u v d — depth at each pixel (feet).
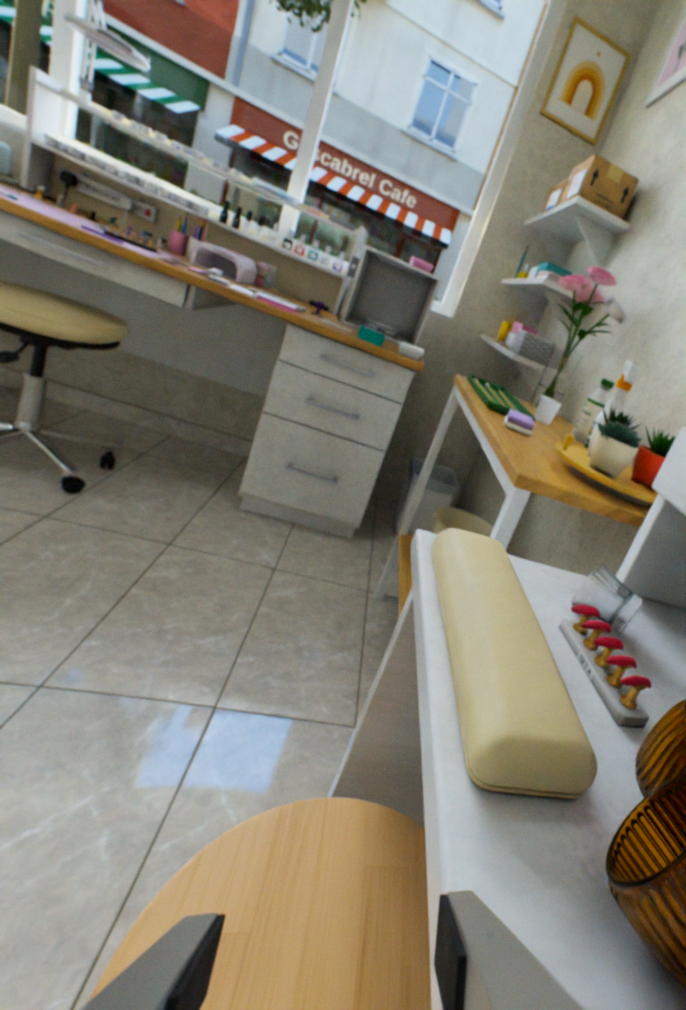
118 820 2.897
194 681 3.865
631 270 5.164
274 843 1.662
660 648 1.831
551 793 1.012
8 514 4.746
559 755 0.995
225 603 4.754
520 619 1.337
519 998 0.314
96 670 3.651
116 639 3.943
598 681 1.429
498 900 0.803
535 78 7.195
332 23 6.558
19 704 3.269
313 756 3.683
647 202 5.320
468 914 0.423
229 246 6.866
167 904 1.437
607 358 5.047
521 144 7.229
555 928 0.800
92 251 5.096
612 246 5.854
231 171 6.601
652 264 4.769
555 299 5.970
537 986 0.327
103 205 6.464
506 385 8.265
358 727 2.137
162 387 7.322
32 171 5.995
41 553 4.458
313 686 4.269
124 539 5.019
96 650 3.795
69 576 4.337
